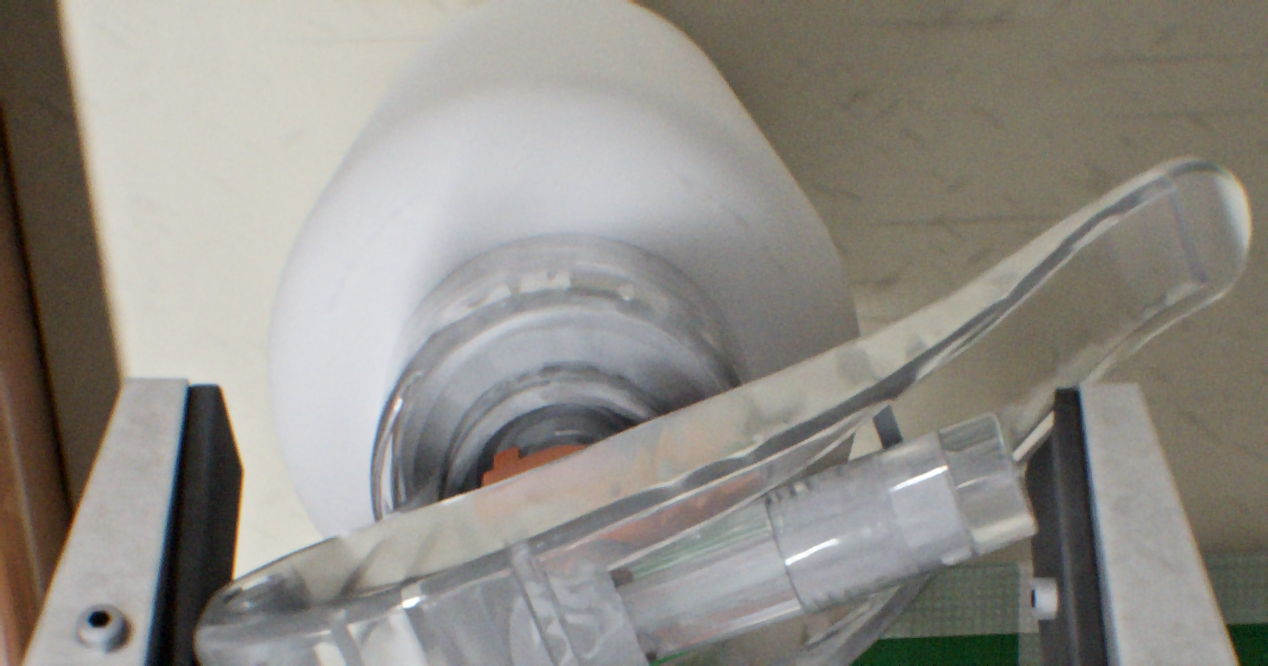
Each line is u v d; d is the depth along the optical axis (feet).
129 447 0.465
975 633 1.031
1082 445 0.476
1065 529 0.466
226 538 0.483
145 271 0.969
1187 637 0.444
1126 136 0.976
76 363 0.979
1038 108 0.970
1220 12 0.962
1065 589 0.461
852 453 1.013
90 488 0.459
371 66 0.947
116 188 0.957
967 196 0.980
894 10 0.953
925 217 0.982
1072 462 0.473
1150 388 1.012
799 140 0.968
